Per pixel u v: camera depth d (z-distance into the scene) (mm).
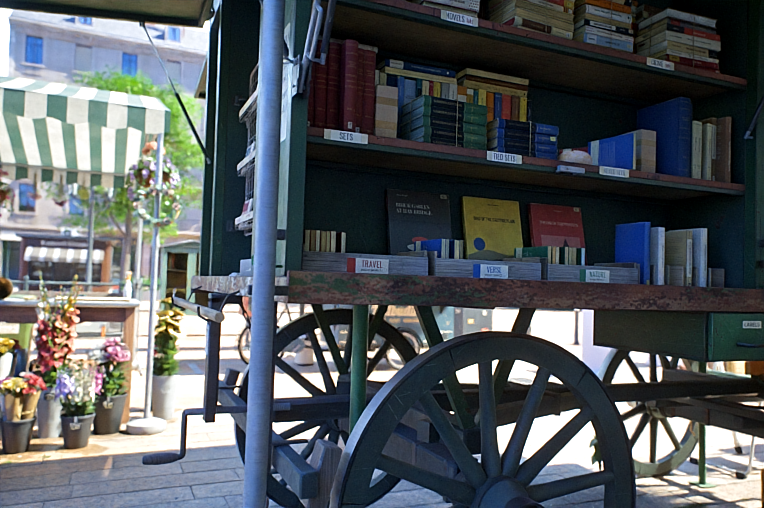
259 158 1162
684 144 1923
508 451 1706
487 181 1948
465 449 1636
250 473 1132
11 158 6660
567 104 2116
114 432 4201
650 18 2016
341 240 1500
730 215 2063
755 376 3163
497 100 1878
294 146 1378
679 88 2083
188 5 2551
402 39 1732
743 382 2978
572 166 1738
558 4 1773
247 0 2479
